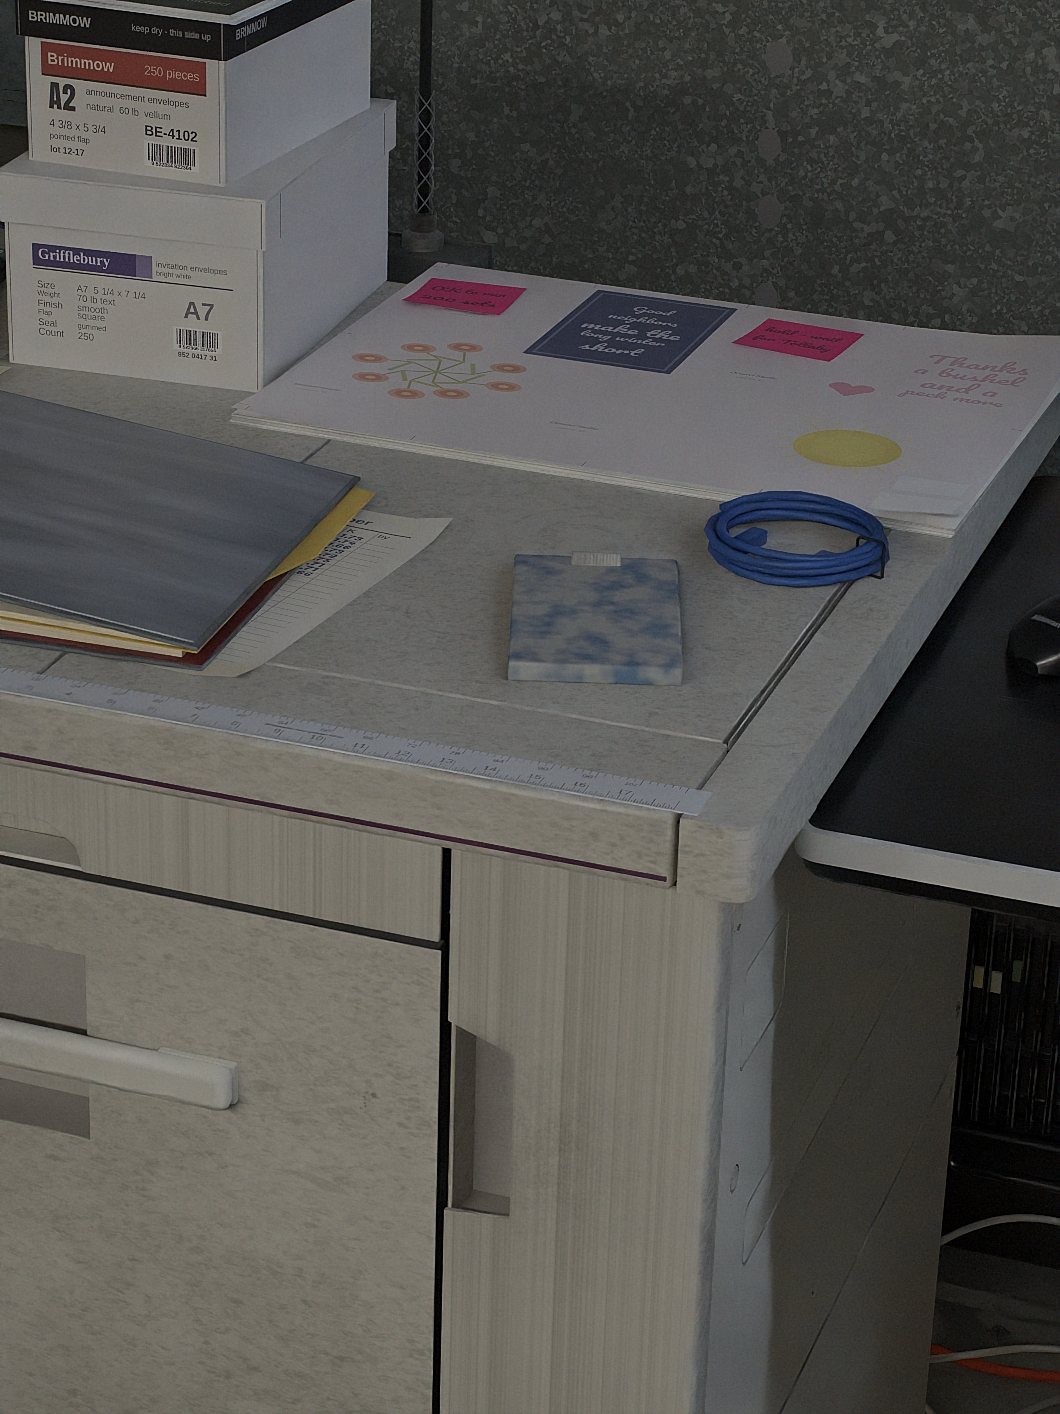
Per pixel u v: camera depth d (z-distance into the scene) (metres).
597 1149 1.914
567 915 1.861
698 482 2.232
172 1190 2.030
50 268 2.398
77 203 2.368
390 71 3.783
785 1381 2.206
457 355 2.456
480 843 1.843
